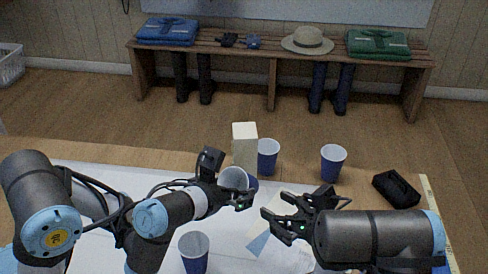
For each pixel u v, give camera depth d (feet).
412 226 1.813
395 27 8.269
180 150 7.521
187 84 8.803
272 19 8.499
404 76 8.797
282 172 4.079
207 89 8.566
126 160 4.212
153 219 2.048
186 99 8.860
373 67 8.874
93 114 8.464
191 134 7.925
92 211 2.233
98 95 9.080
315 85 8.115
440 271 3.152
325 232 1.814
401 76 8.912
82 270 3.143
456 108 8.743
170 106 8.734
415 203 3.711
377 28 8.334
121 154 4.290
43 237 1.640
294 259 3.231
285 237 2.470
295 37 7.922
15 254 1.749
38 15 9.250
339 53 7.795
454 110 8.679
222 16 8.613
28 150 1.972
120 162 4.185
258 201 3.749
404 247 1.794
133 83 9.528
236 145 3.432
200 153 2.343
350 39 7.822
